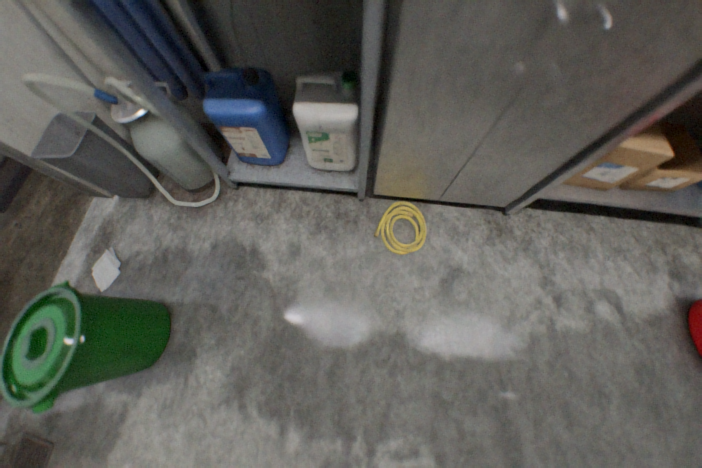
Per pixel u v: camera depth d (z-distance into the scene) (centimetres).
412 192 100.3
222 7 79.9
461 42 44.4
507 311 93.2
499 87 51.8
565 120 56.7
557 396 81.6
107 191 117.2
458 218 109.2
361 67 95.4
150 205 117.7
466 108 58.3
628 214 106.9
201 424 82.4
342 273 101.5
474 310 93.9
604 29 35.0
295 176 106.8
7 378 55.6
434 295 96.7
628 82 45.3
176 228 112.2
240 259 105.3
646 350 85.2
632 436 75.4
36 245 111.5
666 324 88.2
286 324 94.5
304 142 92.1
